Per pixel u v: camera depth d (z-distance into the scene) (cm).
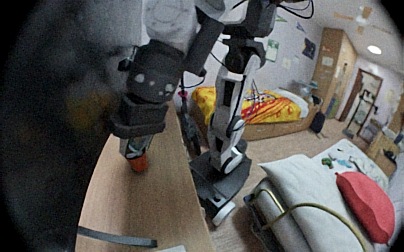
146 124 20.9
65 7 5.2
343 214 27.1
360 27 64.3
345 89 248.6
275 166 58.2
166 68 15.4
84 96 15.8
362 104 307.8
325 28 165.0
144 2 95.7
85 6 9.0
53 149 8.4
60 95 9.7
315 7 113.4
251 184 108.0
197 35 15.6
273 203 51.8
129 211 18.2
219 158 83.7
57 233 5.0
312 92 260.8
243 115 132.2
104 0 13.5
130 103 16.5
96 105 20.3
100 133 21.8
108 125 17.4
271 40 172.8
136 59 14.5
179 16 10.5
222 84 59.9
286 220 43.1
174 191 23.6
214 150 86.6
